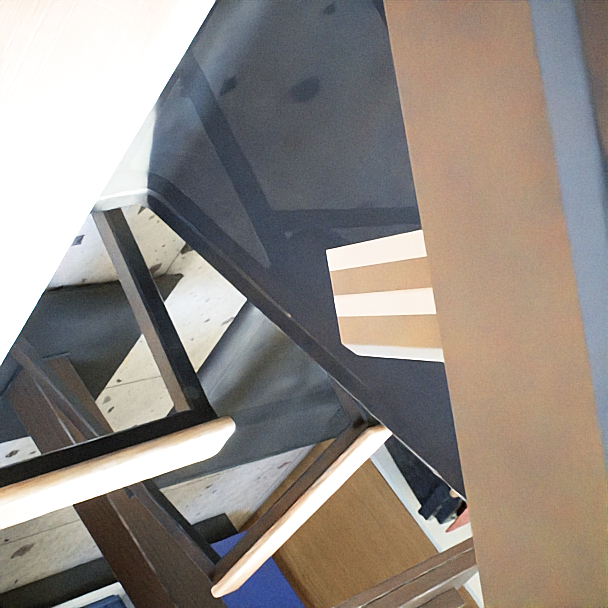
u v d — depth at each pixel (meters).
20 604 2.964
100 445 0.851
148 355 2.355
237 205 0.978
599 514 0.088
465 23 0.093
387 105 0.880
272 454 1.740
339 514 3.561
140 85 0.335
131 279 0.994
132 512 1.917
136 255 1.012
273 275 0.984
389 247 0.143
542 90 0.085
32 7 0.284
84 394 2.044
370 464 3.461
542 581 0.096
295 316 0.987
